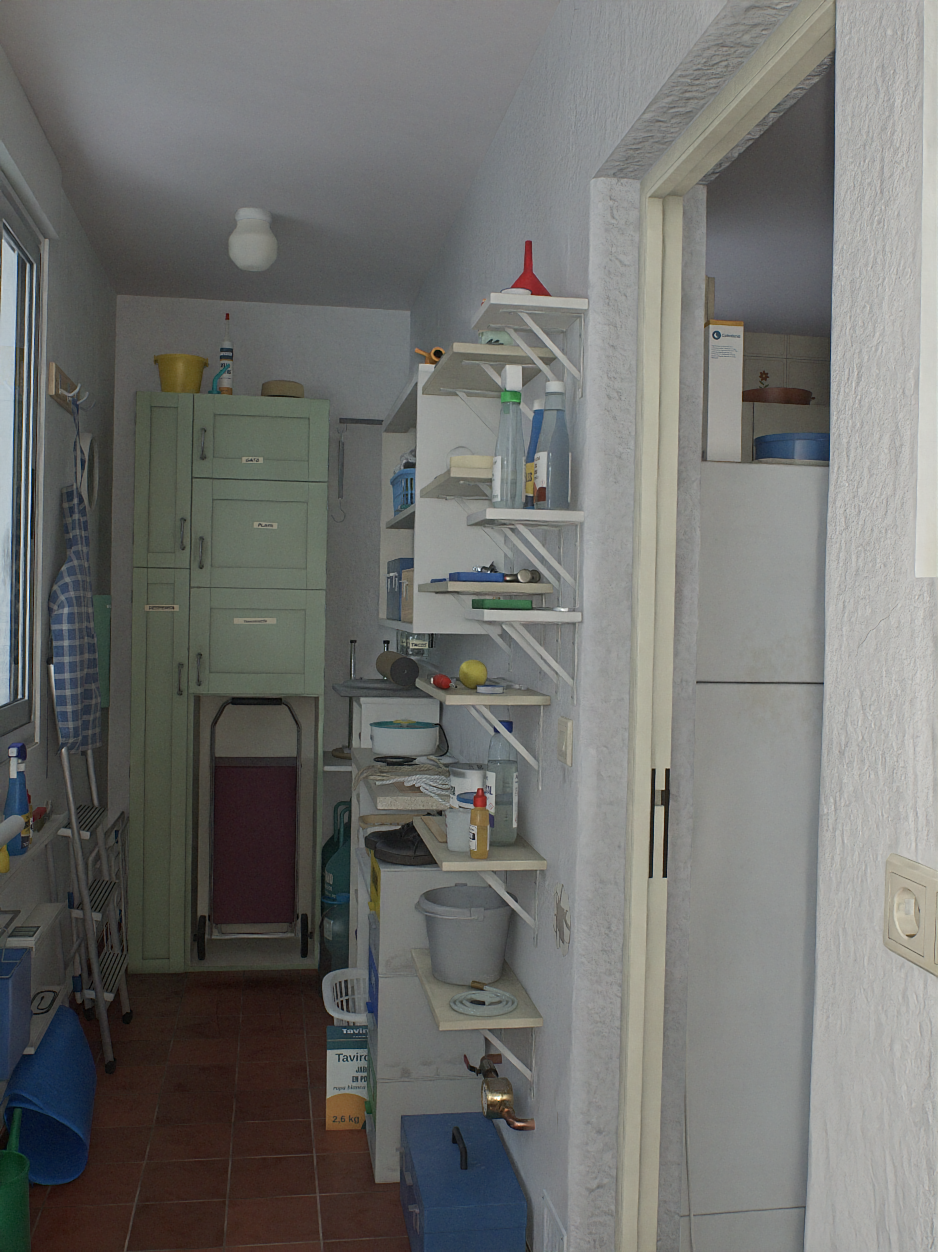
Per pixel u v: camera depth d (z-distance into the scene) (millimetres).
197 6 2305
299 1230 2502
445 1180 2352
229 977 4188
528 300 1995
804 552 2293
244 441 4226
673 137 1822
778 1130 2309
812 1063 1137
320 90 2688
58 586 3299
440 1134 2559
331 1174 2755
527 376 2414
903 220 997
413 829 2882
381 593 3557
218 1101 3145
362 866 3318
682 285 2026
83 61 2552
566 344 2160
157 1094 3178
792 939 2305
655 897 2003
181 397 4180
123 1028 3661
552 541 2251
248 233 3499
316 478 4262
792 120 2793
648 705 1982
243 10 2319
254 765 4375
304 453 4261
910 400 983
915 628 970
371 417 4736
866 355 1058
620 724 2024
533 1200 2301
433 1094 2733
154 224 3690
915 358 976
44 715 3283
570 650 2100
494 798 2353
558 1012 2135
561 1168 2089
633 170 1967
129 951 4189
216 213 3576
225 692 4225
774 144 2944
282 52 2500
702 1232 2288
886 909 989
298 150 3057
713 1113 2286
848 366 1092
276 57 2524
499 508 1996
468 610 2149
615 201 2006
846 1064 1068
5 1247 2262
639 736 1981
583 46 2078
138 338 4586
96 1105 3096
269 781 4374
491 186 2969
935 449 973
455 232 3567
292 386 4438
